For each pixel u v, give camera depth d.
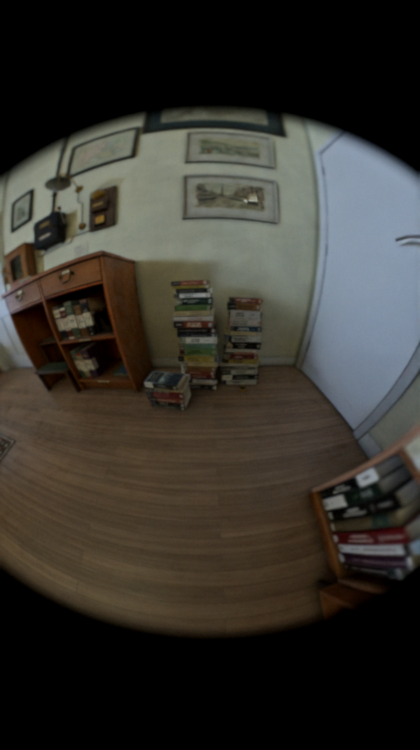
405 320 0.320
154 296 0.908
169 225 0.615
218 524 0.316
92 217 0.472
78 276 0.489
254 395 0.915
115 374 0.931
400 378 0.365
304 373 1.140
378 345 0.474
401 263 0.244
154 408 0.813
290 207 0.510
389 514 0.094
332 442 0.569
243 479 0.468
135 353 0.913
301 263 0.767
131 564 0.156
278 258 0.759
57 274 0.456
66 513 0.252
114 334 0.715
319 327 0.901
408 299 0.281
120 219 0.539
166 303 0.944
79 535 0.196
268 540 0.250
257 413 0.781
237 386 1.000
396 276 0.293
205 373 0.902
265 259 0.769
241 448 0.596
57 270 0.443
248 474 0.486
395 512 0.086
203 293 0.667
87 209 0.428
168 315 0.997
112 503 0.343
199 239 0.689
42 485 0.311
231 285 0.884
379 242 0.284
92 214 0.457
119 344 0.732
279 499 0.381
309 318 0.997
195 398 0.895
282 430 0.670
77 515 0.261
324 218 0.482
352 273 0.514
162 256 0.745
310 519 0.289
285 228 0.619
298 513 0.320
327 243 0.586
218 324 1.052
